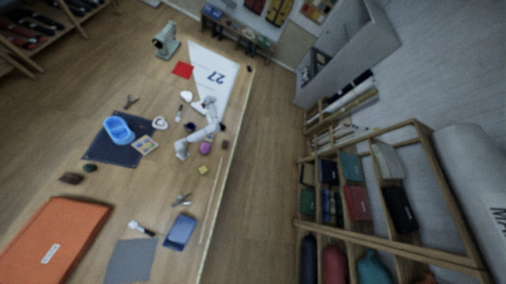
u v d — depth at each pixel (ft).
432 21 6.167
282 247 7.507
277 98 11.618
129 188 4.431
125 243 3.968
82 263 3.558
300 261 7.187
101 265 3.664
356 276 4.791
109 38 7.946
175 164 5.175
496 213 2.845
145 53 8.473
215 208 5.165
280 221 7.976
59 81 6.343
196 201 5.011
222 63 7.912
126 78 7.521
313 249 6.877
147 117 5.382
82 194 3.989
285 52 12.351
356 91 7.941
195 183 5.206
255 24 10.806
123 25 8.575
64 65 6.639
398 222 4.241
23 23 5.890
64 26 6.509
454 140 3.667
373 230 5.826
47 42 6.093
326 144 9.753
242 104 7.412
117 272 3.724
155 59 6.392
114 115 4.980
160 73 6.241
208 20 11.104
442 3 6.028
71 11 6.842
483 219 2.976
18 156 5.082
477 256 2.927
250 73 8.515
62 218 3.476
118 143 4.688
